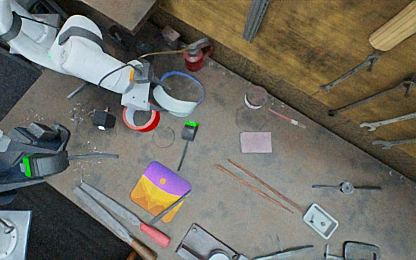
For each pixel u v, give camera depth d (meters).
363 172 0.623
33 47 0.392
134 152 0.640
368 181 0.618
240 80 0.681
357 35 0.310
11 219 0.596
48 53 0.415
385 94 0.349
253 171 0.626
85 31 0.380
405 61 0.301
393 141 0.443
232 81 0.680
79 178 0.627
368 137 0.587
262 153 0.636
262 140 0.618
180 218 0.603
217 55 0.690
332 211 0.603
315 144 0.640
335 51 0.358
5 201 0.558
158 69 0.691
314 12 0.318
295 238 0.590
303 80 0.483
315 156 0.633
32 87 0.683
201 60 0.638
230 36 0.500
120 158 0.637
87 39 0.382
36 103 0.672
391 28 0.217
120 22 0.434
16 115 0.665
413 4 0.191
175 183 0.619
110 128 0.645
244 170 0.618
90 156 0.411
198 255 0.567
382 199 0.608
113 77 0.418
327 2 0.293
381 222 0.596
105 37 0.715
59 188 0.622
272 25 0.391
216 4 0.430
